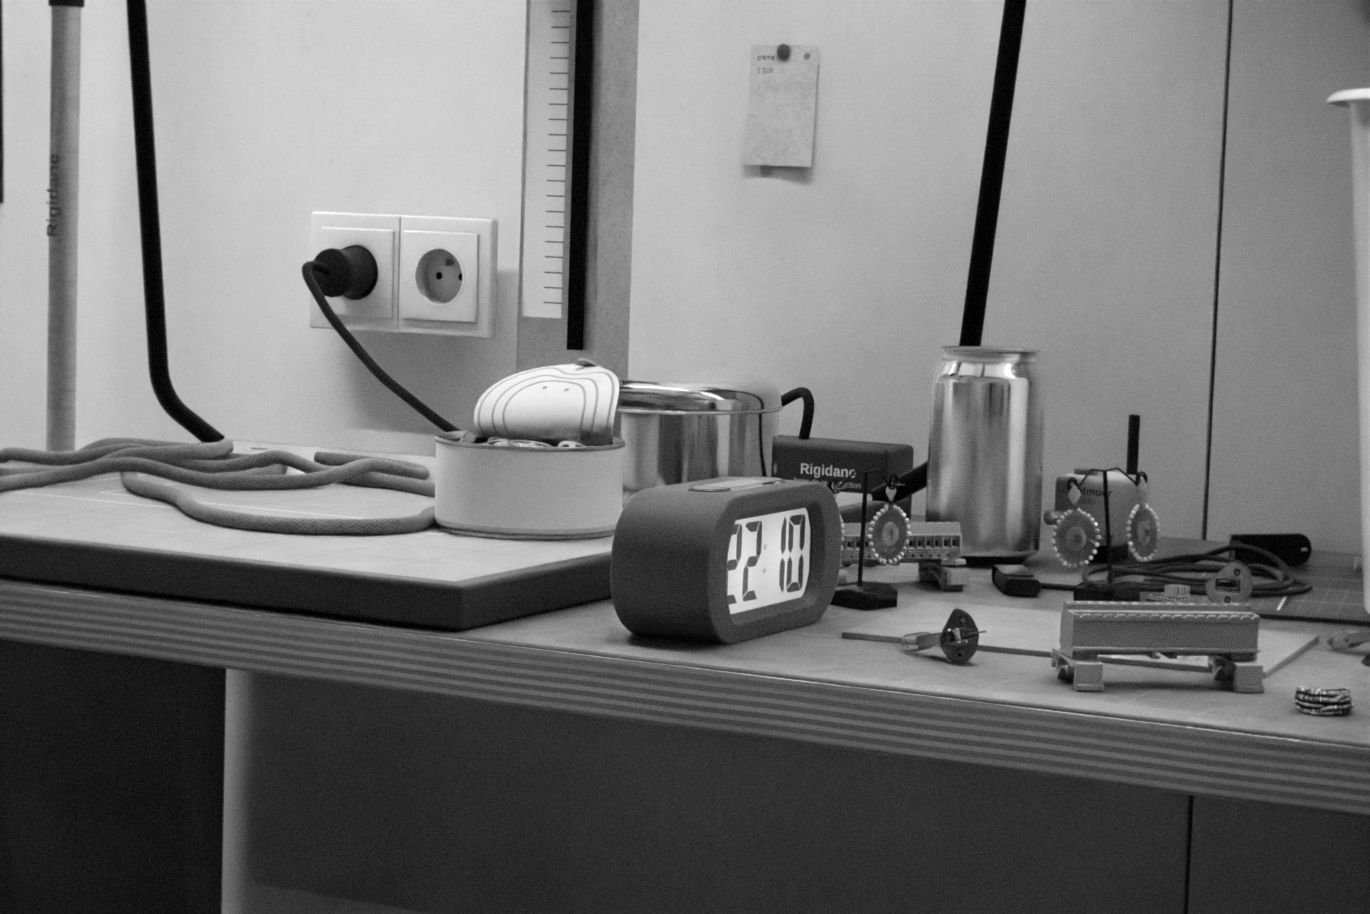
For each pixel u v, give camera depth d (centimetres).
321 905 215.1
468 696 132.7
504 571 138.5
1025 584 151.5
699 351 197.2
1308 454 177.9
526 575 138.5
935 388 163.9
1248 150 178.4
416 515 152.9
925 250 188.9
